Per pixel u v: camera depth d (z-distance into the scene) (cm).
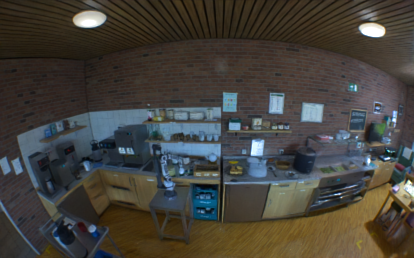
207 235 196.4
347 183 186.6
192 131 242.9
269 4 98.2
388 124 186.6
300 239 165.8
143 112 246.5
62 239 59.8
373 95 193.0
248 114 233.7
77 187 165.2
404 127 185.9
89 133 260.9
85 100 246.3
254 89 221.6
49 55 133.4
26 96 110.9
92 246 85.4
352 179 177.4
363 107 204.7
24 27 40.8
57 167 142.9
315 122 225.6
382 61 128.6
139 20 125.4
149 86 233.8
